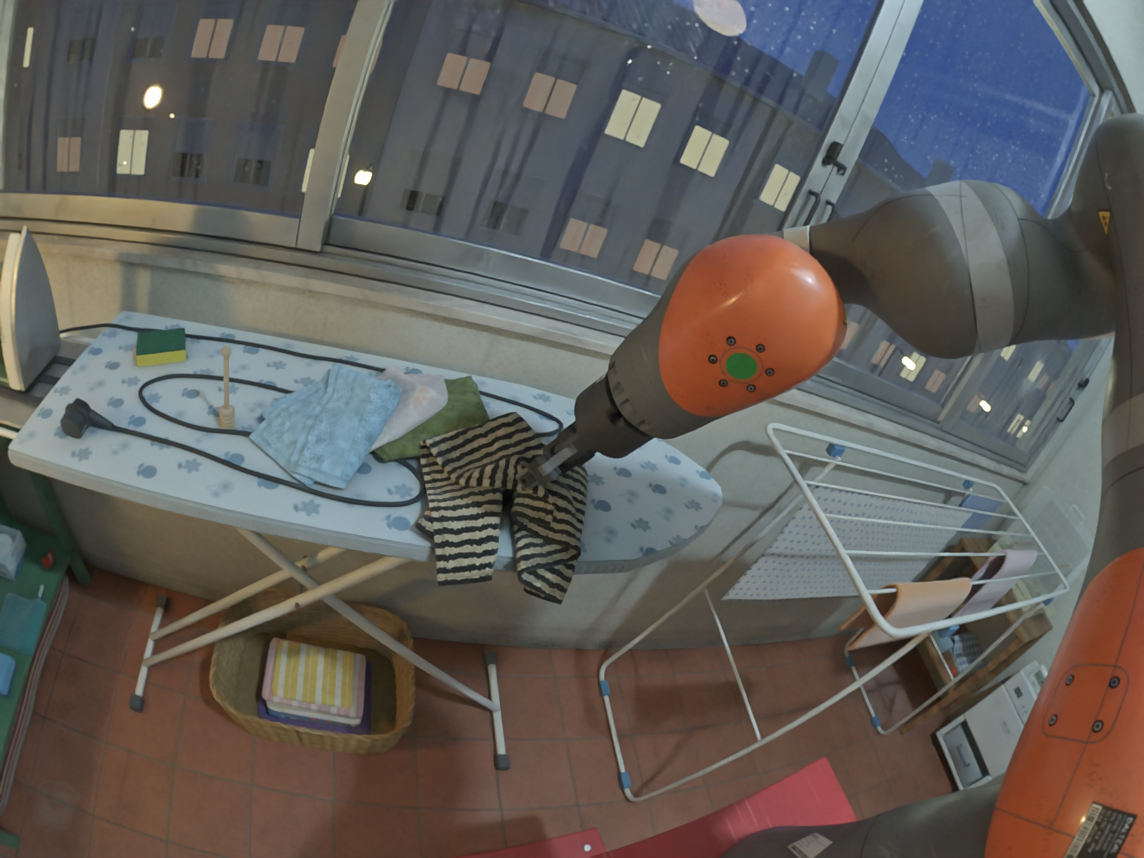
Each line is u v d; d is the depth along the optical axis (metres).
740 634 1.658
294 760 0.939
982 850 0.183
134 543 0.994
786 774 1.309
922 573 1.736
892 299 0.331
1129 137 0.152
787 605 1.593
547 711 1.307
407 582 1.194
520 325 0.818
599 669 1.474
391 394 0.609
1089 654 0.142
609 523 0.667
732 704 1.496
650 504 0.725
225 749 0.875
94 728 0.714
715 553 1.307
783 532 0.931
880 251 0.324
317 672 1.052
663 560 1.284
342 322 0.774
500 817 1.015
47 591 0.770
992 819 0.146
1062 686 0.149
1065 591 0.954
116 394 0.502
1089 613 0.160
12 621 0.648
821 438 1.017
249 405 0.593
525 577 0.556
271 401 0.614
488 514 0.567
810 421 1.067
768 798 0.439
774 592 1.072
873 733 1.510
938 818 0.231
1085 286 0.246
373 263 0.768
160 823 0.643
